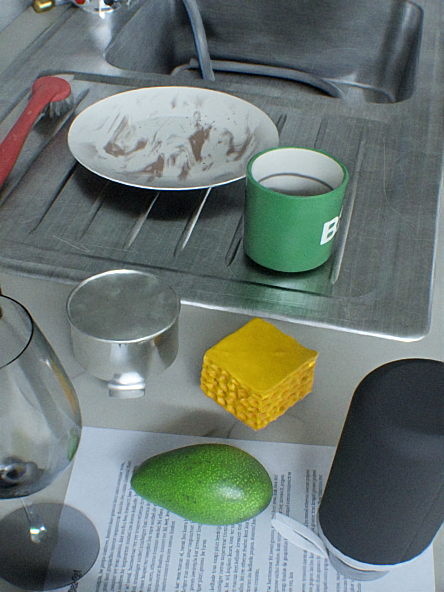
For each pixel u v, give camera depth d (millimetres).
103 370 602
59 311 686
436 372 404
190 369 645
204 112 916
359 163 868
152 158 851
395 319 692
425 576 518
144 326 586
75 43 1045
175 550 527
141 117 908
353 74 1316
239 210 803
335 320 686
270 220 691
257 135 877
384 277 735
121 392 607
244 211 724
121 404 617
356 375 647
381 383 398
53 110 911
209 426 605
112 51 1053
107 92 963
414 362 409
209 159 854
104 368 599
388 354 665
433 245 765
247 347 577
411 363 408
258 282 728
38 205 797
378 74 1305
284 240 702
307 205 671
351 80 1324
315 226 693
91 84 977
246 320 687
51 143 879
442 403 390
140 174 824
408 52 1234
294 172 740
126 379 606
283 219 685
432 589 511
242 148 866
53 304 692
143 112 912
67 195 811
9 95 941
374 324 684
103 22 1096
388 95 1306
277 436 601
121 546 527
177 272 724
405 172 854
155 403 619
